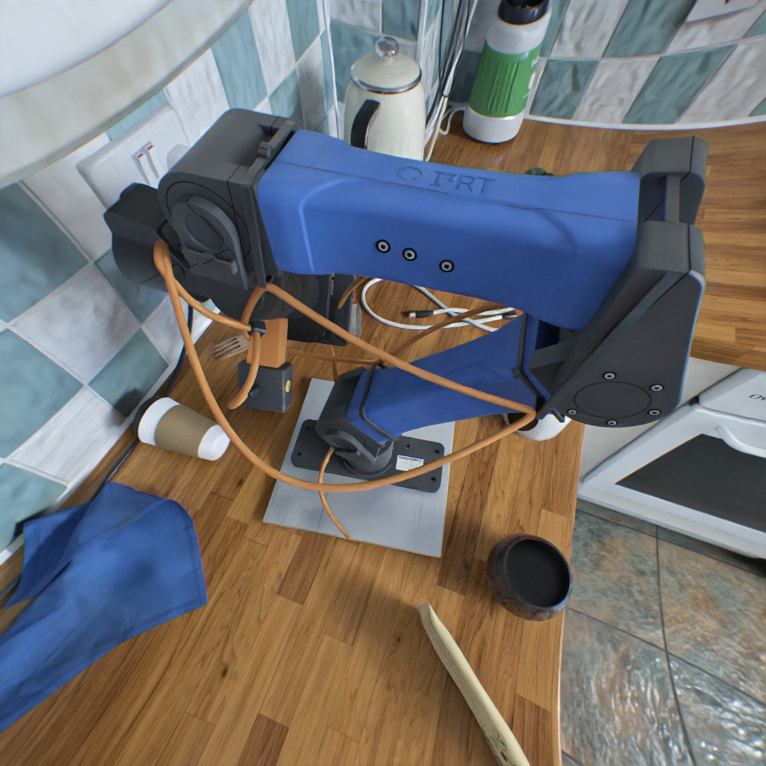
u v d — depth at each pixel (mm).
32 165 245
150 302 543
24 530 473
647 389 222
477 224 194
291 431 570
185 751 402
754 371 703
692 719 1187
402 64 635
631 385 222
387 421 384
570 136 982
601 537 1399
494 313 689
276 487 518
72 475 518
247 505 515
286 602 460
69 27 219
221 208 218
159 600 453
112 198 444
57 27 215
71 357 464
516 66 850
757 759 1175
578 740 1141
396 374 369
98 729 413
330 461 527
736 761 1167
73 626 445
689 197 201
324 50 769
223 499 518
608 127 994
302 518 499
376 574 477
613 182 198
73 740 412
